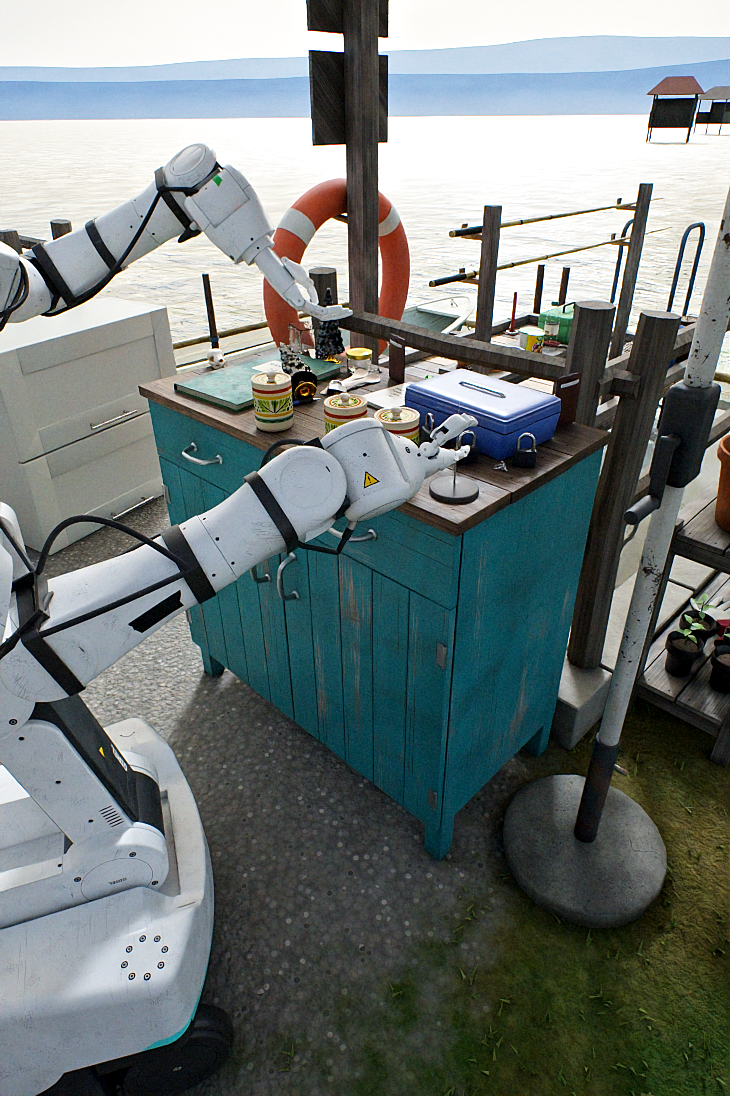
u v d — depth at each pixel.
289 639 1.557
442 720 1.266
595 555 1.648
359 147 1.959
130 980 0.957
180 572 0.671
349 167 2.011
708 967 1.324
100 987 0.950
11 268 0.887
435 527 1.063
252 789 1.683
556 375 1.538
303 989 1.296
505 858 1.522
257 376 1.323
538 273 5.694
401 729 1.374
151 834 1.084
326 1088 1.164
